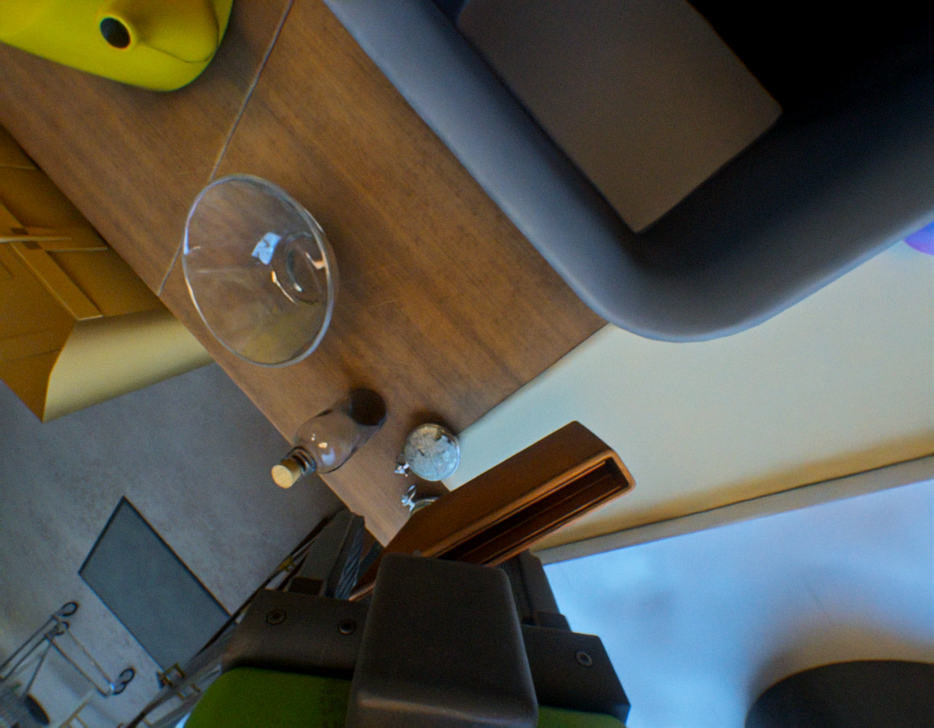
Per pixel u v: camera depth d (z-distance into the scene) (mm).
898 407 206
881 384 205
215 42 239
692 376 235
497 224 248
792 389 219
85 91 333
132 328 390
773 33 156
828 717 221
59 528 2772
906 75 116
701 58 189
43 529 2872
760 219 113
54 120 355
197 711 75
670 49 192
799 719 232
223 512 2028
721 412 235
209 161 310
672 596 263
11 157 384
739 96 188
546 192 114
